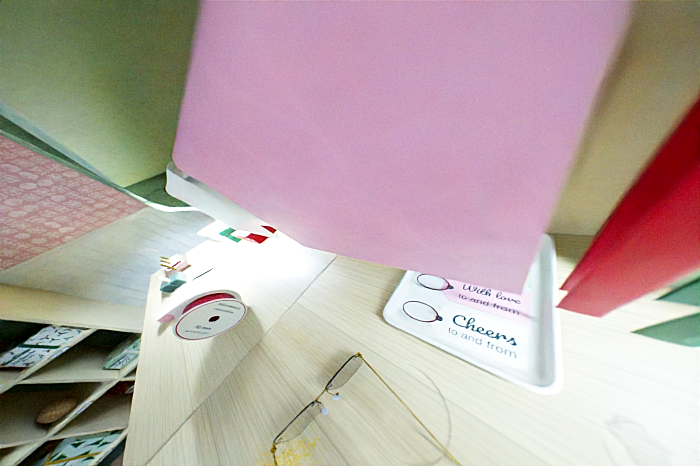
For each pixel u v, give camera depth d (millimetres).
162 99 160
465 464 137
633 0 98
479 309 213
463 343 193
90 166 244
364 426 175
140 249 1165
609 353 153
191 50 122
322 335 273
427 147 60
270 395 232
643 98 125
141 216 1149
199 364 321
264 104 70
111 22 85
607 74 122
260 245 686
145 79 128
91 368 922
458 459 140
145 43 102
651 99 124
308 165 97
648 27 102
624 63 116
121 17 85
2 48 76
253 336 325
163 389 306
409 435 159
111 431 971
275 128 81
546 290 200
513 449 134
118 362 969
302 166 100
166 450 226
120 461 963
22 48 79
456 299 233
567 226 240
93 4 75
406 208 95
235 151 115
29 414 848
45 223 922
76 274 1002
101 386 931
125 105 145
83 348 1011
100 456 926
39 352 789
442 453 145
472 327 201
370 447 162
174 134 249
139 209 1146
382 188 88
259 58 54
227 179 172
